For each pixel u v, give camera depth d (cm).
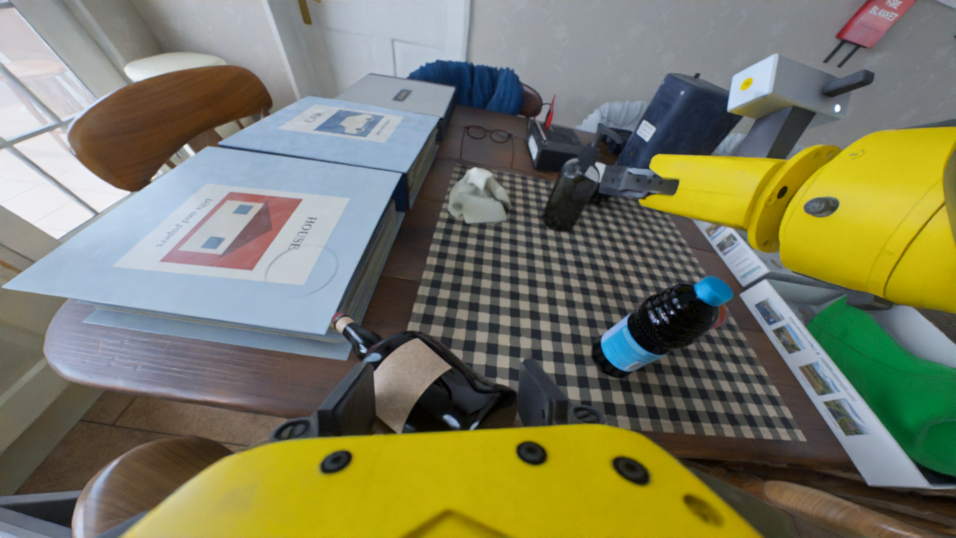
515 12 98.2
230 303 22.2
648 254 47.2
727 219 17.0
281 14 106.8
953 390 29.3
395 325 31.0
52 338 23.8
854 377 35.6
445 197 48.4
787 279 43.3
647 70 109.3
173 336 26.0
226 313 21.6
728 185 16.4
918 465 28.9
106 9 92.6
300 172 34.8
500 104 83.5
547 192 55.1
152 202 27.8
